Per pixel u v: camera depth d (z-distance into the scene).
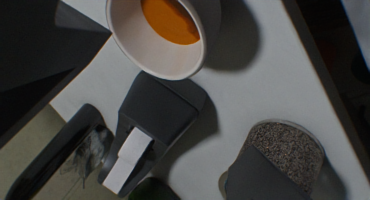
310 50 0.286
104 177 0.434
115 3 0.258
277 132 0.327
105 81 0.417
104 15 0.348
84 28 0.065
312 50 0.289
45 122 0.521
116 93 0.423
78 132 0.440
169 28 0.284
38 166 0.406
